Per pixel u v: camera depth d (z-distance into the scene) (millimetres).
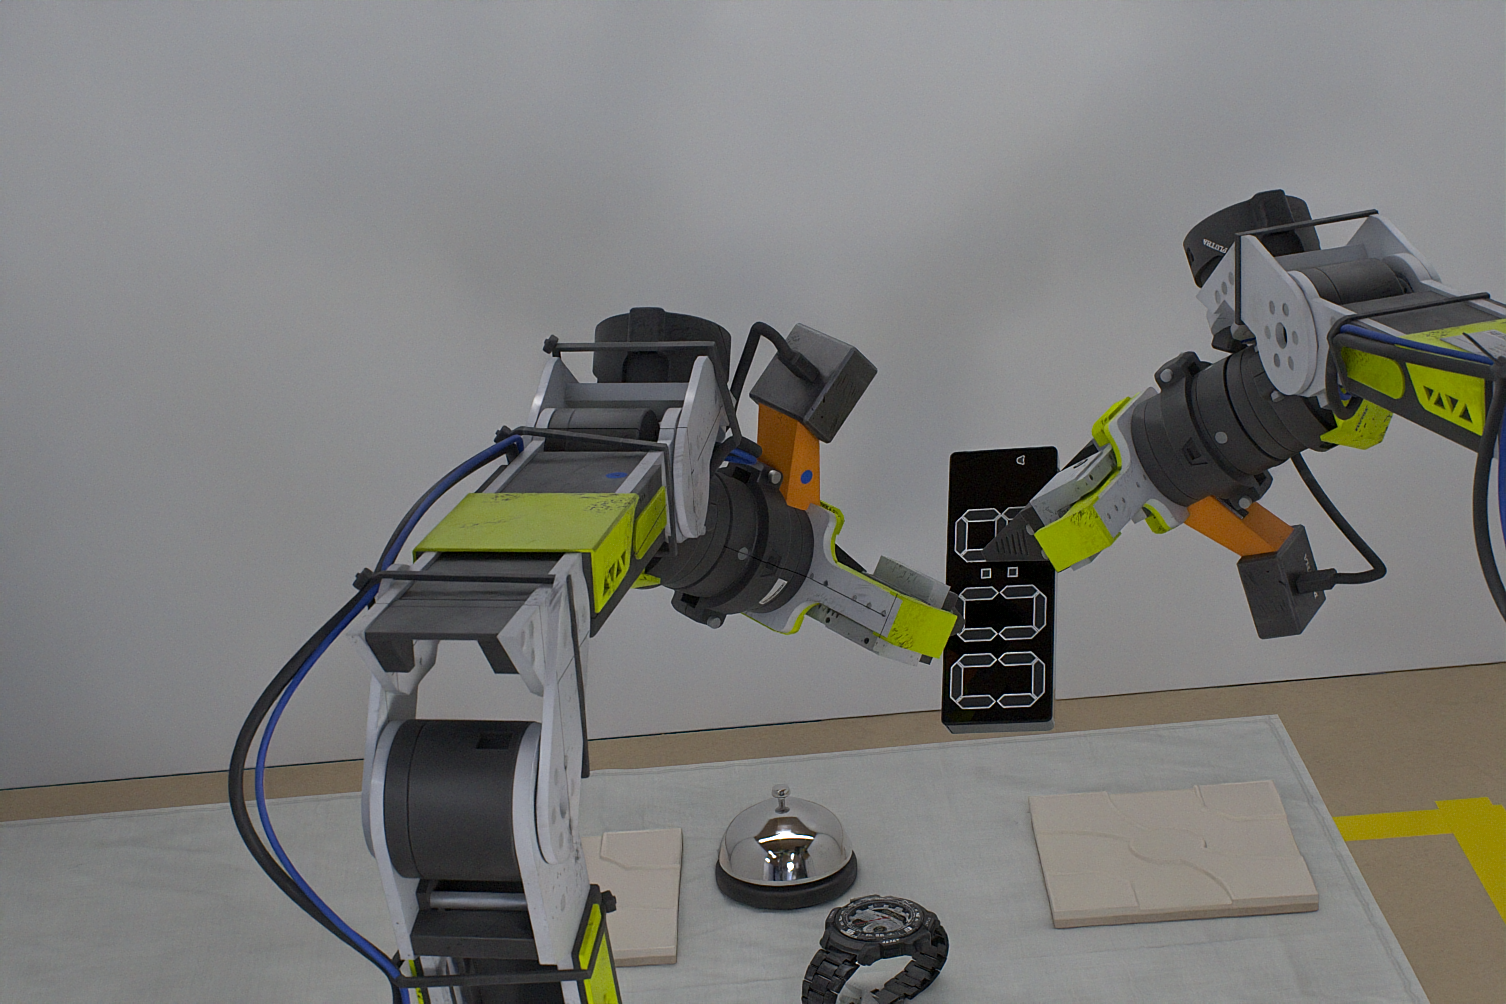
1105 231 1975
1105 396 2013
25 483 1993
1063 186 1963
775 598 1423
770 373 1428
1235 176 1967
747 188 1952
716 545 1381
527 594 1105
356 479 2004
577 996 1146
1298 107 1954
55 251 1941
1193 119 1953
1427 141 1966
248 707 2055
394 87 1918
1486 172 1976
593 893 1158
